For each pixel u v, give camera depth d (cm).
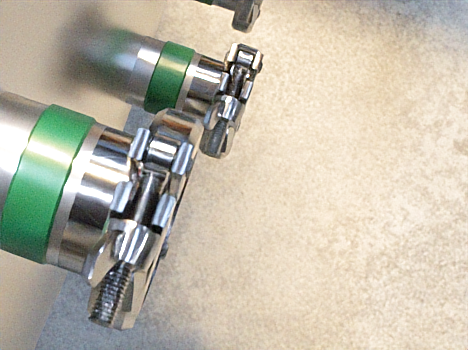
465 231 127.7
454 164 129.4
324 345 125.6
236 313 126.7
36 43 37.1
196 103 55.8
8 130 33.9
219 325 126.4
